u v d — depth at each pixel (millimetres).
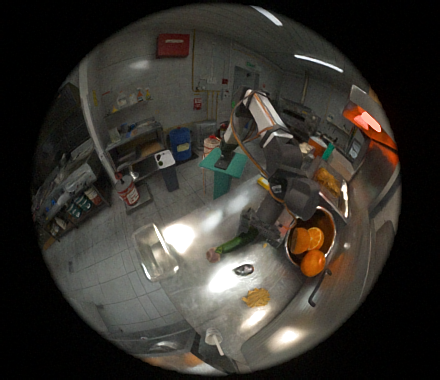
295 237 321
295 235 327
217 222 446
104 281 615
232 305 234
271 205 229
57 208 489
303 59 859
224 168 606
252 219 234
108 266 781
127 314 431
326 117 2092
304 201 152
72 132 646
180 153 2084
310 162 827
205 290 271
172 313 613
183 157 2167
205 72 1542
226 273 315
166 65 1068
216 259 318
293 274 286
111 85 740
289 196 187
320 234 278
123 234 1135
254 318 190
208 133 2409
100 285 544
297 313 121
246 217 272
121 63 545
